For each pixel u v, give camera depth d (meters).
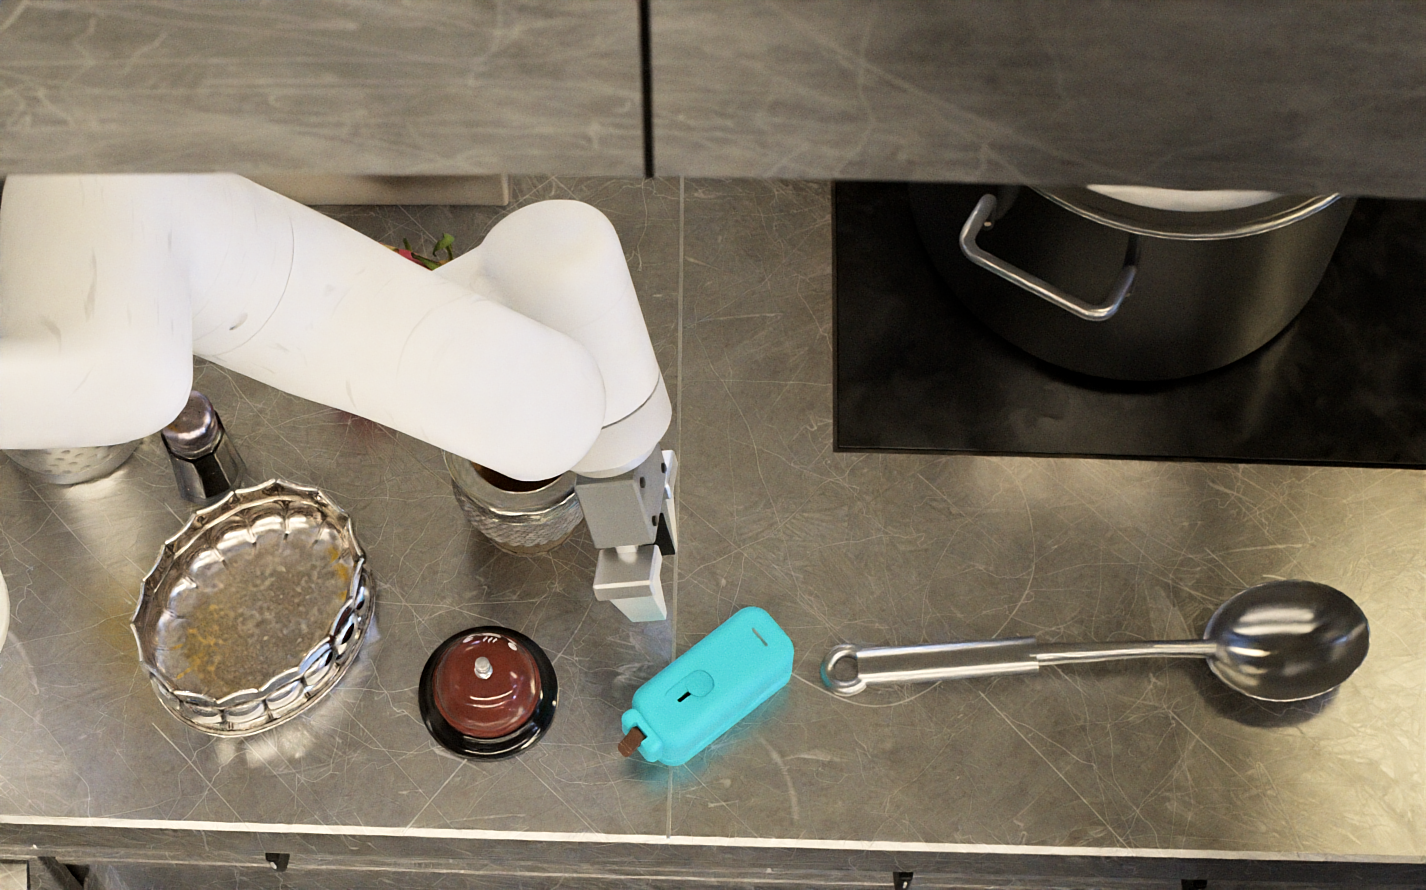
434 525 1.772
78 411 1.237
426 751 1.732
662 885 2.004
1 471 1.825
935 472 1.735
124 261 1.231
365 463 1.791
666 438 1.766
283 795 1.737
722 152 0.674
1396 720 1.648
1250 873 1.664
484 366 1.356
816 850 1.683
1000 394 1.742
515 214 1.485
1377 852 1.627
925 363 1.755
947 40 0.615
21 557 1.806
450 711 1.705
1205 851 1.644
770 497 1.746
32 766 1.766
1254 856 1.639
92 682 1.775
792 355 1.770
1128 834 1.654
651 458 1.574
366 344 1.341
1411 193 0.657
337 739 1.742
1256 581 1.685
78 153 0.700
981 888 1.859
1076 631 1.693
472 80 0.652
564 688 1.730
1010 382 1.743
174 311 1.242
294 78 0.657
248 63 0.652
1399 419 1.699
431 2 0.620
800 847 1.683
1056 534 1.712
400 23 0.629
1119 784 1.663
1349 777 1.642
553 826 1.707
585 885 2.019
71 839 1.780
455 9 0.622
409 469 1.785
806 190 1.801
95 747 1.763
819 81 0.638
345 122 0.676
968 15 0.604
